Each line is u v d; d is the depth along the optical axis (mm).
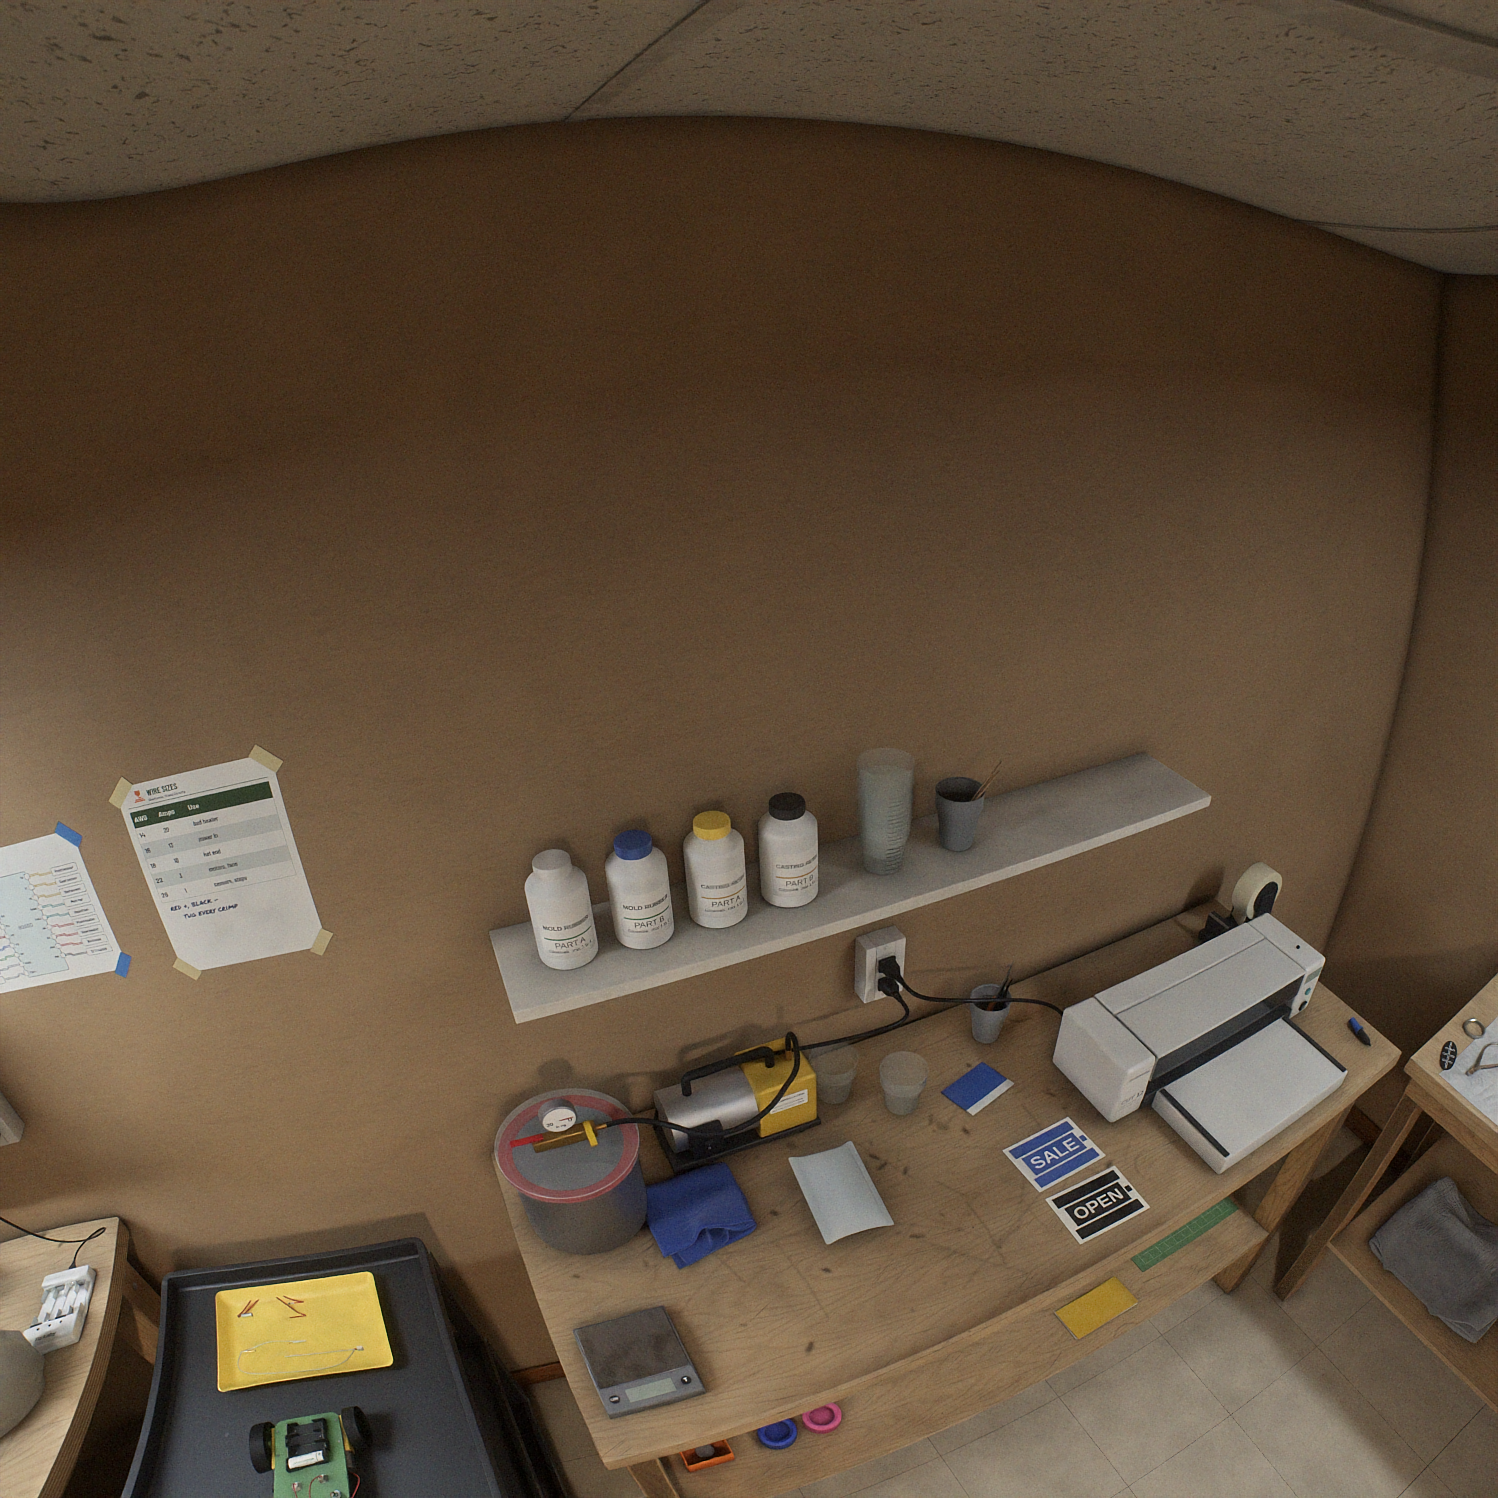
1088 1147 1328
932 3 440
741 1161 1354
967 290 1075
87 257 653
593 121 815
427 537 962
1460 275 1390
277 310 780
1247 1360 1632
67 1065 1004
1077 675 1427
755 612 1162
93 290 670
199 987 1059
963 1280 1138
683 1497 1271
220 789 973
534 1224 1198
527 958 1155
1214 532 1423
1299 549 1535
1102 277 1135
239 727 956
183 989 1049
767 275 976
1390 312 1397
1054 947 1705
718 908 1183
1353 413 1458
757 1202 1284
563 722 1123
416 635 1004
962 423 1157
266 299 768
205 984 1061
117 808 920
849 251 997
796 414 1068
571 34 485
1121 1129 1353
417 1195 1362
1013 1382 1470
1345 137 617
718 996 1416
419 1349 1105
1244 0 375
